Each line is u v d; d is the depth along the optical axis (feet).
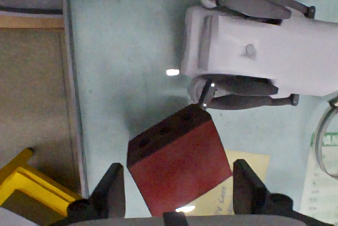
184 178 0.604
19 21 1.471
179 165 0.594
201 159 0.600
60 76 3.110
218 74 0.635
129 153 0.639
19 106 3.107
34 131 3.207
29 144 3.233
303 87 0.635
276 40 0.582
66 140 3.303
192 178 0.608
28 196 2.864
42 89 3.108
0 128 3.129
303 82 0.626
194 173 0.606
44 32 2.966
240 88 0.579
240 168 0.454
